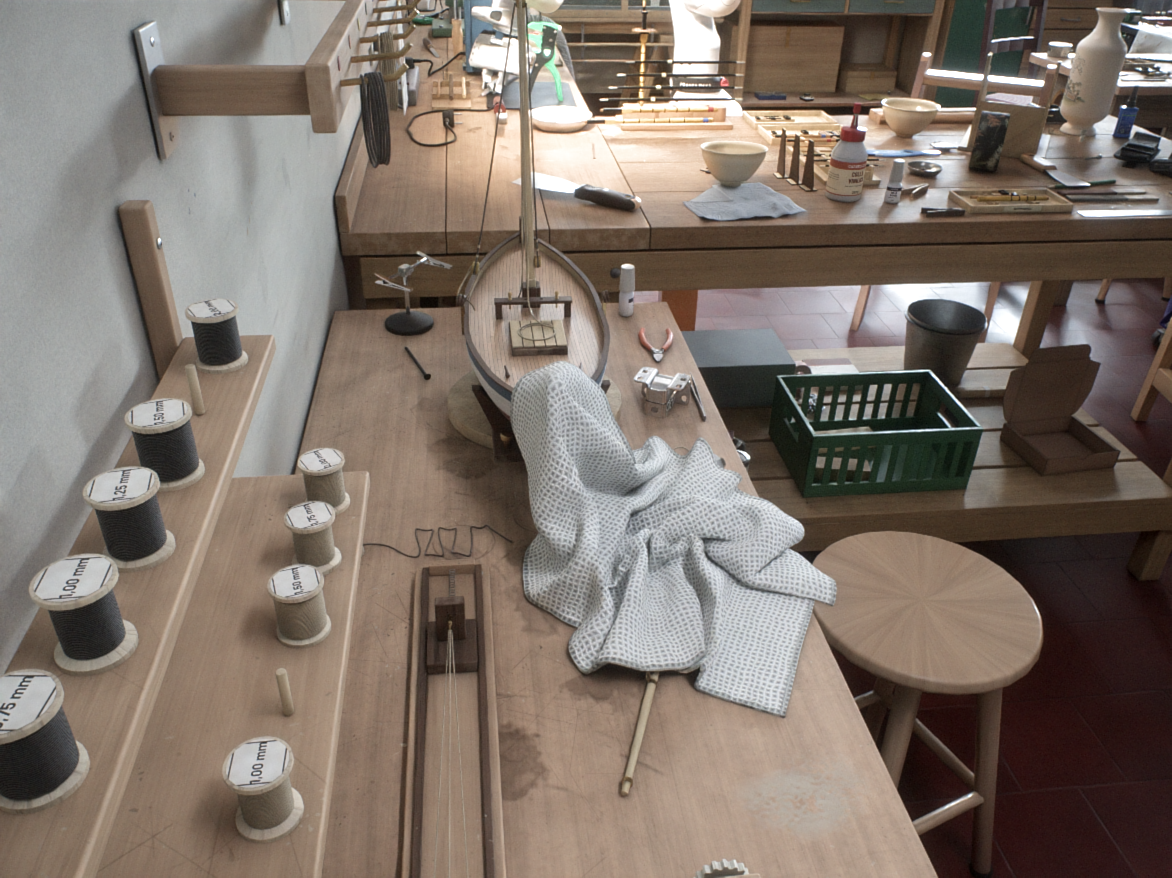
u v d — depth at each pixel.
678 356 1.298
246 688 0.509
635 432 1.126
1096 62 2.051
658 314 1.413
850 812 0.687
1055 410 2.195
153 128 0.632
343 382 1.212
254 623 0.551
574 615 0.844
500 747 0.729
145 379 0.595
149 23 0.618
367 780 0.701
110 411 0.535
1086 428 2.175
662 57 5.645
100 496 0.404
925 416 2.181
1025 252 1.669
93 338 0.516
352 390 1.195
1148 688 1.890
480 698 0.748
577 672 0.797
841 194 1.686
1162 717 1.827
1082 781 1.696
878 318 3.365
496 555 0.926
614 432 0.973
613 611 0.816
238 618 0.554
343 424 1.125
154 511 0.417
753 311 3.389
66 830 0.310
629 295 1.387
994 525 2.001
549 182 1.686
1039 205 1.666
